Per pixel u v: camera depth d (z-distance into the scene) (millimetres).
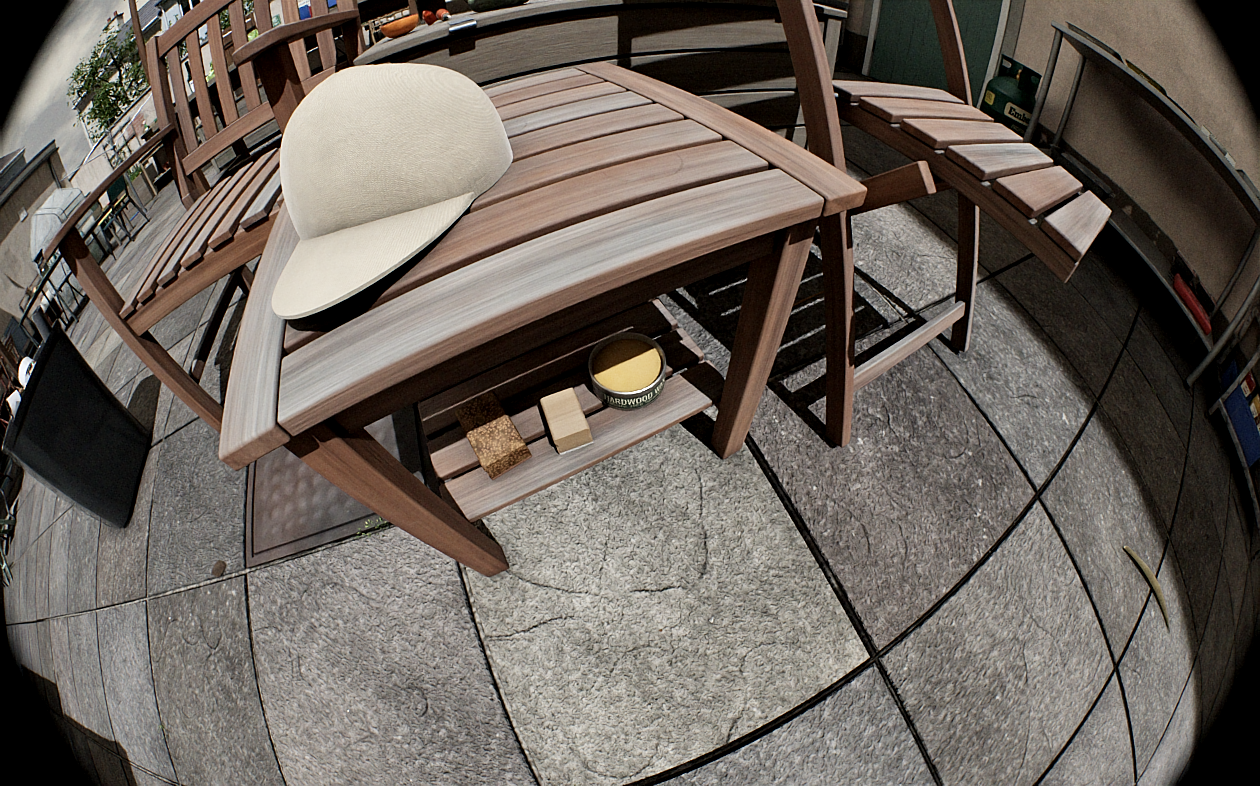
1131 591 340
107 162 2407
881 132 358
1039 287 850
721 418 559
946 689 375
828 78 348
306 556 527
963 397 656
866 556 514
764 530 553
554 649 469
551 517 578
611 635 479
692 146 309
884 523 539
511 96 421
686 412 531
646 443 642
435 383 247
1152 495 437
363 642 456
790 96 743
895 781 308
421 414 544
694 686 435
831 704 400
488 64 508
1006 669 364
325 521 568
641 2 497
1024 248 965
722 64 643
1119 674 250
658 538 555
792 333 760
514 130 343
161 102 369
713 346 748
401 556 540
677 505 582
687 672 446
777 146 300
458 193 248
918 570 489
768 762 363
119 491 480
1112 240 1061
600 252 219
